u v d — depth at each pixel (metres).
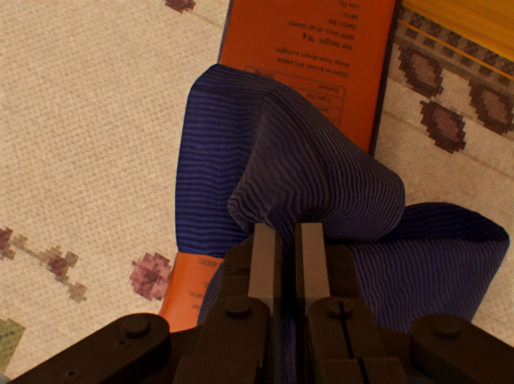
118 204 0.266
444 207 0.262
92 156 0.269
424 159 0.267
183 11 0.276
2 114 0.272
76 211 0.266
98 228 0.265
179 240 0.237
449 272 0.226
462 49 0.273
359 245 0.197
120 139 0.270
